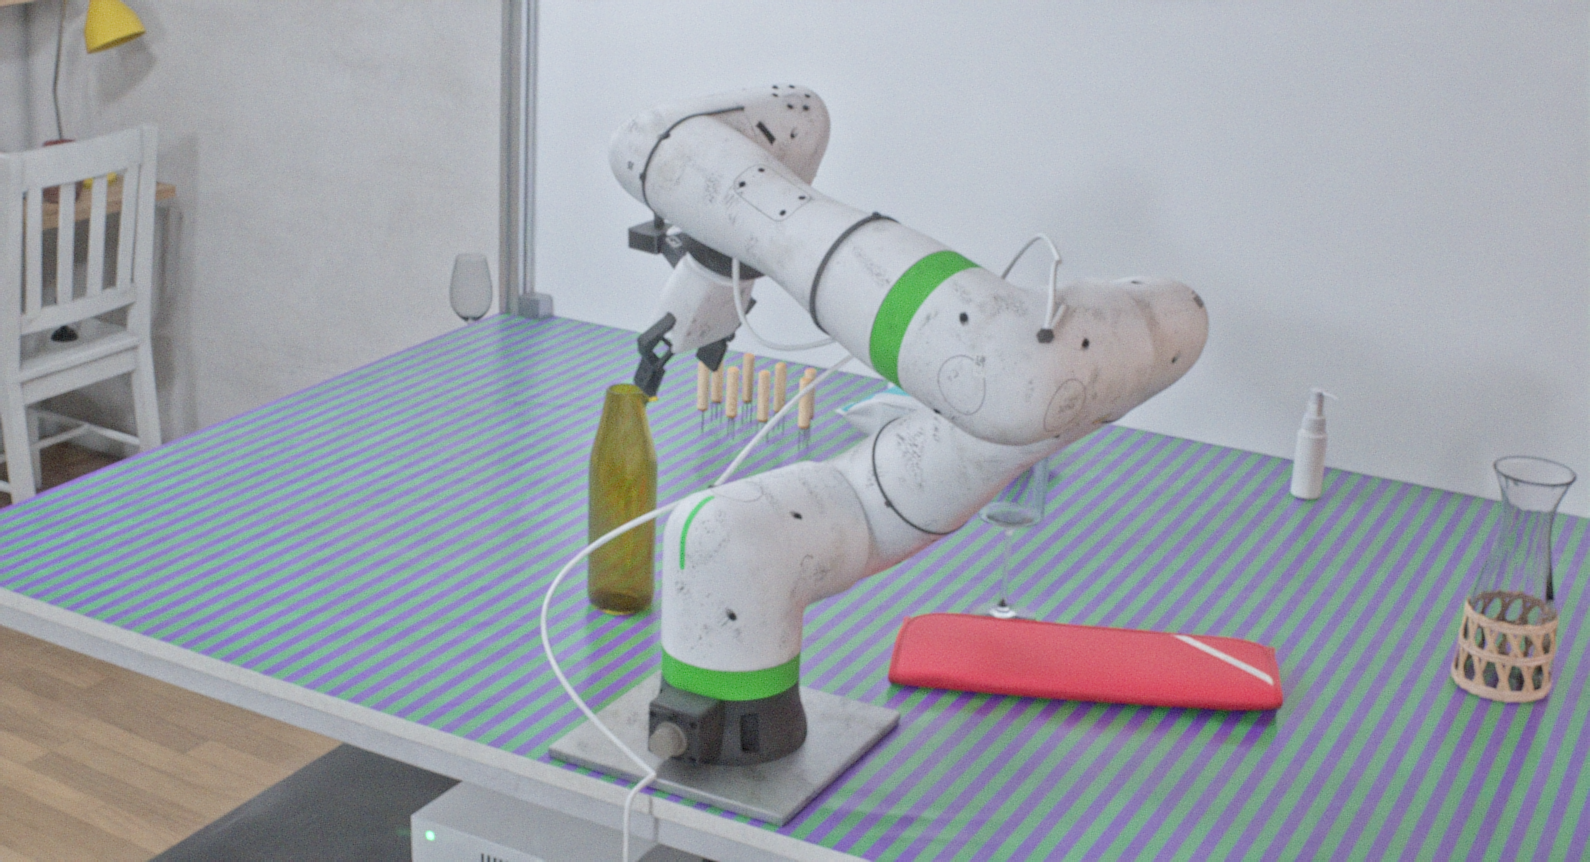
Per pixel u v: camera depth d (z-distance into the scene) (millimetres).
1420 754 2153
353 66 4484
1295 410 2986
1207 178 2959
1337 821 2014
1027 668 2255
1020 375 1715
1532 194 2754
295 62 4564
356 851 3024
